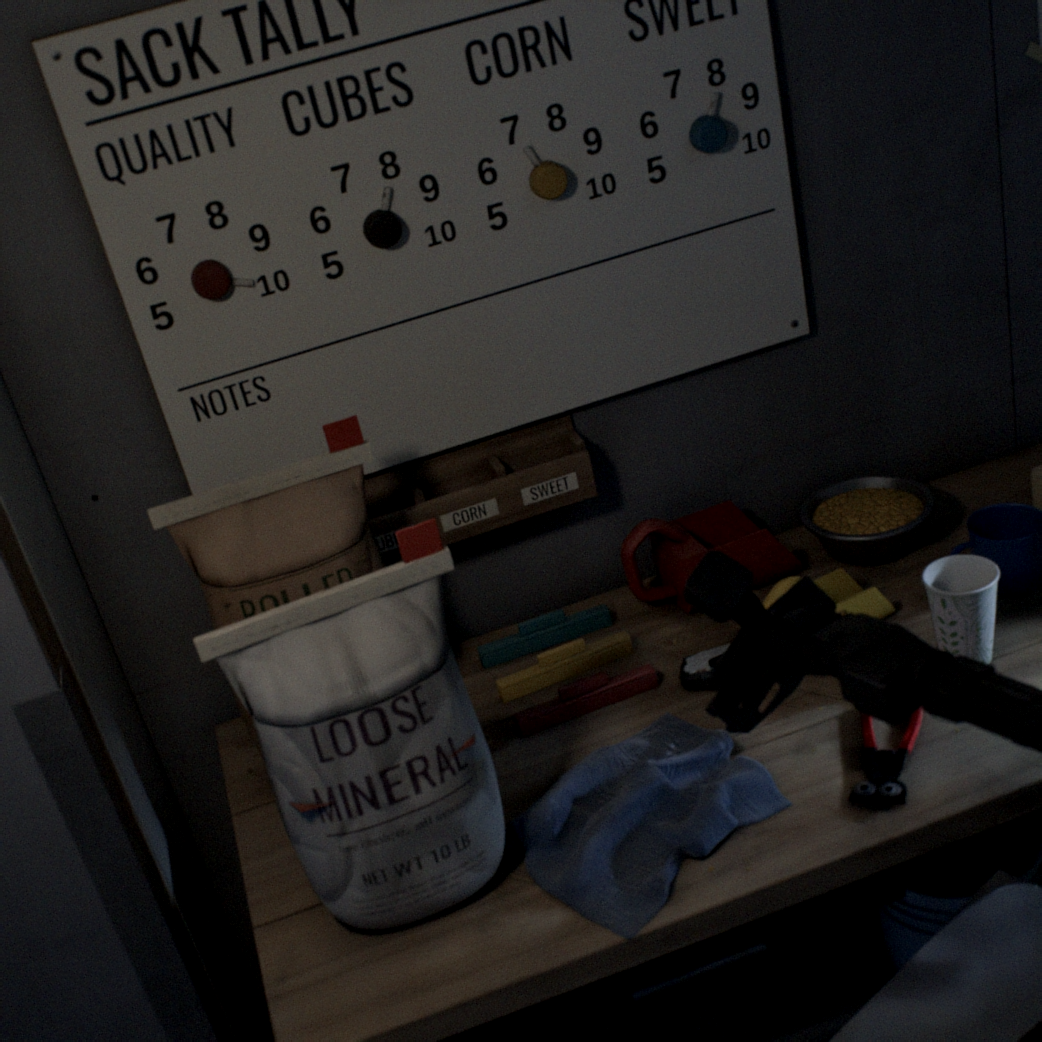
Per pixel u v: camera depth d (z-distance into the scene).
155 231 1.531
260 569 1.492
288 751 1.284
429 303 1.648
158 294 1.559
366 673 1.273
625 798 1.444
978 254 1.840
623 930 1.335
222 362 1.610
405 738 1.295
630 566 1.761
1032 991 1.305
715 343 1.768
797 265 1.755
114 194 1.504
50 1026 1.452
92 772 1.344
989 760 1.431
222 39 1.471
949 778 1.421
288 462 1.680
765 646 1.224
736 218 1.708
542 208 1.638
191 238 1.545
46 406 1.594
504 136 1.592
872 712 1.086
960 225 1.815
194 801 1.855
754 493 1.895
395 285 1.628
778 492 1.905
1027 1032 1.169
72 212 1.518
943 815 1.377
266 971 1.391
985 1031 1.278
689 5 1.588
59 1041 1.462
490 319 1.676
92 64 1.446
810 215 1.753
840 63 1.683
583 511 1.836
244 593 1.497
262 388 1.635
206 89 1.486
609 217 1.664
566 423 1.769
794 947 2.089
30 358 1.568
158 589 1.721
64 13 1.437
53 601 1.423
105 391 1.606
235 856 1.907
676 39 1.600
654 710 1.626
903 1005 1.323
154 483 1.665
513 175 1.613
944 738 1.475
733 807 1.438
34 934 1.401
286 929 1.438
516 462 1.773
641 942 1.333
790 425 1.868
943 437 1.942
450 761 1.327
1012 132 1.782
